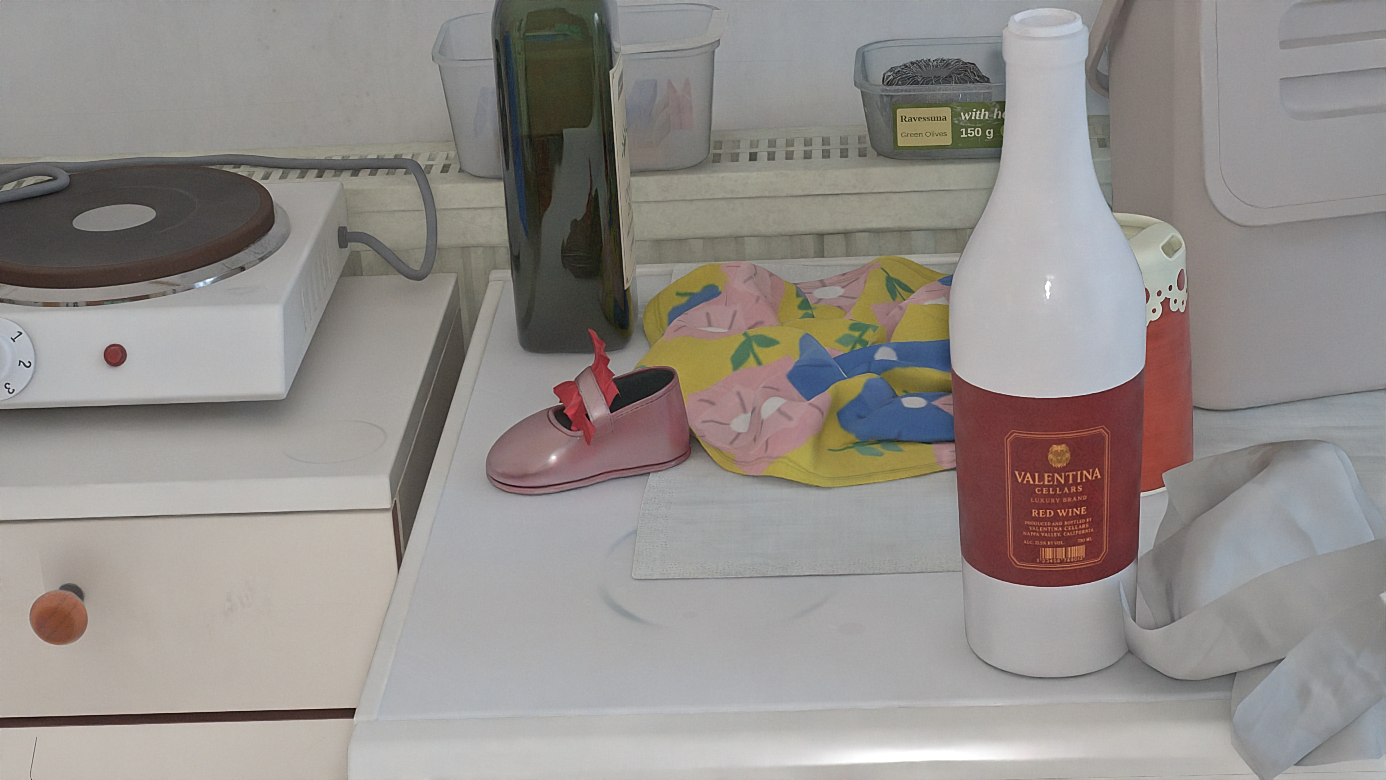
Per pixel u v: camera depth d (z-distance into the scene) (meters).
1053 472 1.186
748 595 1.318
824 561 1.343
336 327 1.652
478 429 1.511
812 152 1.729
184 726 1.528
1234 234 1.423
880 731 1.201
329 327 1.653
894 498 1.402
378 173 1.739
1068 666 1.225
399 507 1.491
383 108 1.806
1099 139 1.723
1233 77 1.362
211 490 1.467
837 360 1.519
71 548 1.489
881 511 1.389
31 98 1.814
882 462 1.438
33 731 1.533
